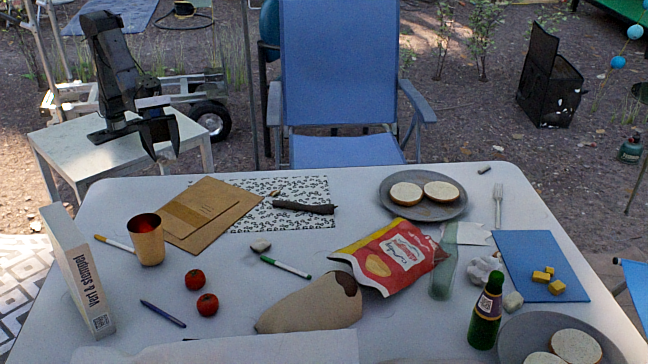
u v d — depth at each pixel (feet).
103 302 3.450
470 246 4.397
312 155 7.348
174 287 3.979
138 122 4.646
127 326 3.669
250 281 4.038
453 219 4.694
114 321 3.704
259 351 3.096
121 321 3.705
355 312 3.689
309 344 3.103
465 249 4.365
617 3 15.800
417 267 4.044
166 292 3.936
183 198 4.854
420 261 4.086
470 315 3.780
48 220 3.345
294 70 7.704
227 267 4.163
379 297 3.915
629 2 15.902
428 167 5.398
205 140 5.936
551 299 3.888
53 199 6.250
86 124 6.002
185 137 5.780
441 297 3.921
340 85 7.908
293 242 4.417
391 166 5.407
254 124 6.868
